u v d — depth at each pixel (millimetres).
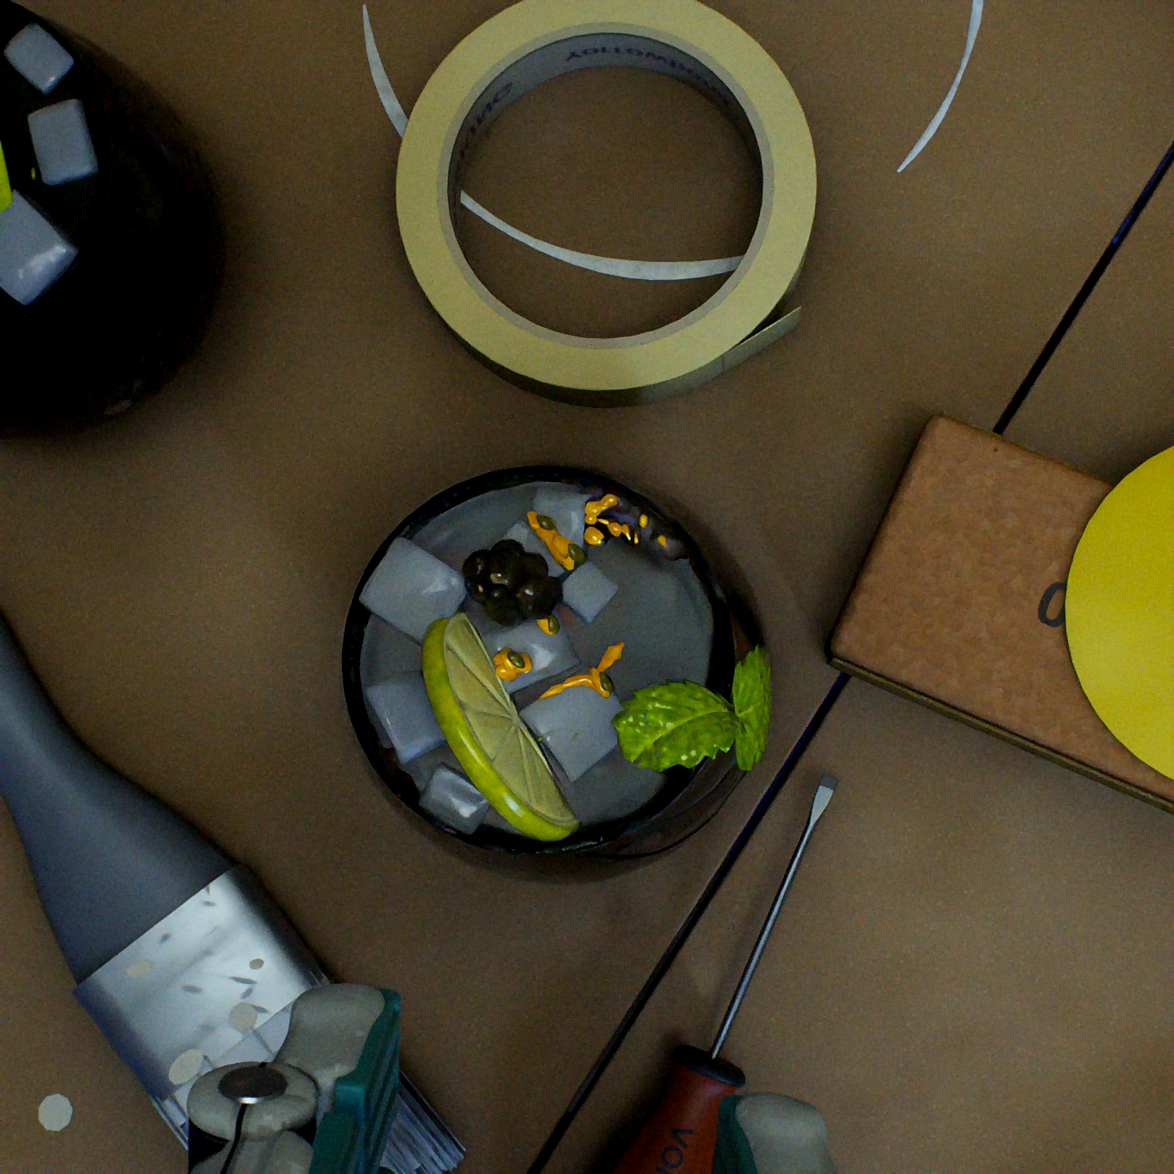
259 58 539
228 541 529
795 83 529
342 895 519
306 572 527
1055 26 526
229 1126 239
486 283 530
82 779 511
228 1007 502
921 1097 505
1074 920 506
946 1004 507
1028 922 507
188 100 539
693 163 529
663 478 523
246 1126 238
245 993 502
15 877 525
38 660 529
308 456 529
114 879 507
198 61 540
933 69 527
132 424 533
